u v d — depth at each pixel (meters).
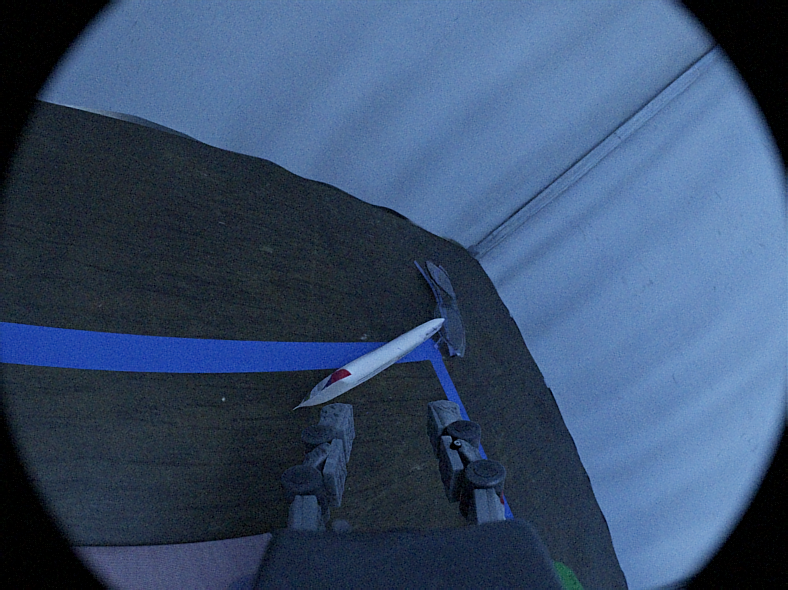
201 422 0.120
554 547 0.240
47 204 0.093
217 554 0.080
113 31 0.101
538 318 0.555
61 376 0.075
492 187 0.476
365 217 0.379
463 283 0.490
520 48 0.256
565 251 0.524
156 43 0.136
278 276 0.218
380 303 0.292
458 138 0.374
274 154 0.295
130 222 0.141
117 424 0.087
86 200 0.118
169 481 0.091
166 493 0.087
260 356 0.169
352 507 0.147
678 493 0.304
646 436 0.373
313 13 0.171
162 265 0.148
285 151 0.297
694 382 0.331
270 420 0.150
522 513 0.243
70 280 0.096
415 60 0.246
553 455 0.371
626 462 0.391
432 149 0.369
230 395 0.141
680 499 0.296
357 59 0.233
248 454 0.128
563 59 0.285
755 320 0.259
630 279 0.432
